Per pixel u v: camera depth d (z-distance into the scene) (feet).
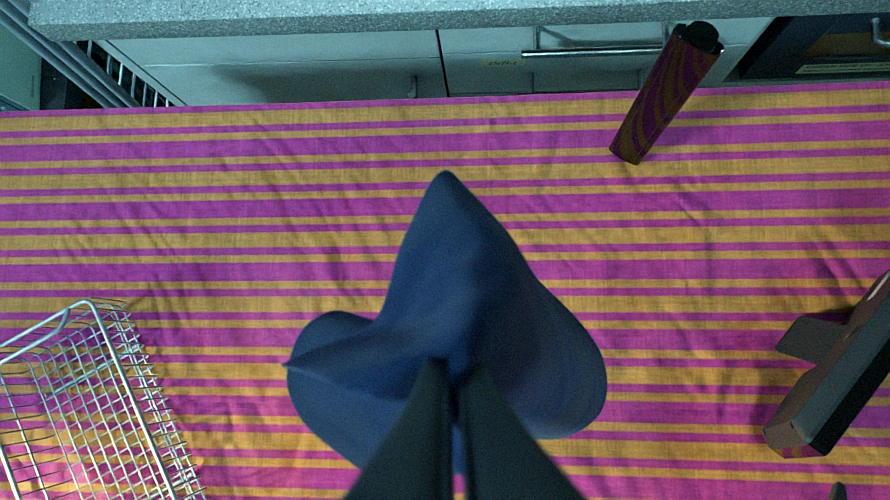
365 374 0.441
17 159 2.209
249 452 1.951
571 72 3.004
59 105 3.873
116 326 2.066
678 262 1.918
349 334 0.646
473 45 2.760
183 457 1.941
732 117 1.979
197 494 1.945
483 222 0.578
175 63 2.997
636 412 1.855
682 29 1.276
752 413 1.823
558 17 2.282
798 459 1.790
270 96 3.357
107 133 2.192
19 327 2.100
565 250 1.959
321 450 1.929
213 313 2.040
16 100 3.691
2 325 2.107
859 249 1.872
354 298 2.001
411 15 2.287
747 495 1.787
